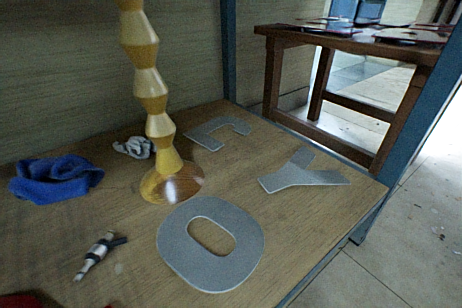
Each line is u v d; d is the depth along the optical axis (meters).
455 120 1.015
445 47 0.279
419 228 0.556
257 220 0.346
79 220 0.346
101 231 0.330
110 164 0.457
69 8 0.447
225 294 0.262
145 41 0.258
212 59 0.702
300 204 0.371
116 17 0.501
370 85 1.386
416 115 0.331
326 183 0.394
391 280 0.457
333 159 0.470
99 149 0.500
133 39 0.253
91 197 0.384
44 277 0.277
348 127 0.964
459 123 0.994
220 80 0.759
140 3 0.246
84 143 0.519
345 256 0.498
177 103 0.699
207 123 0.572
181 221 0.330
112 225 0.338
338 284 0.451
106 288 0.267
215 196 0.386
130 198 0.382
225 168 0.446
